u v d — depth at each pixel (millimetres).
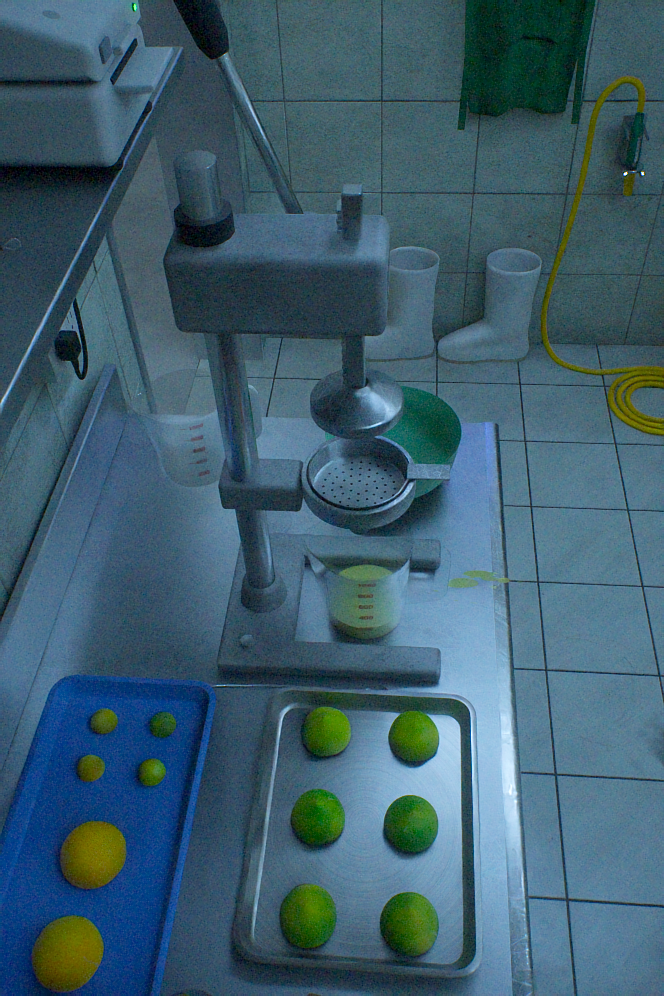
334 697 1038
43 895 908
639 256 2563
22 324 601
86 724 1038
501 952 859
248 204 2499
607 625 2084
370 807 960
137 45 768
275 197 2517
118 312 1435
